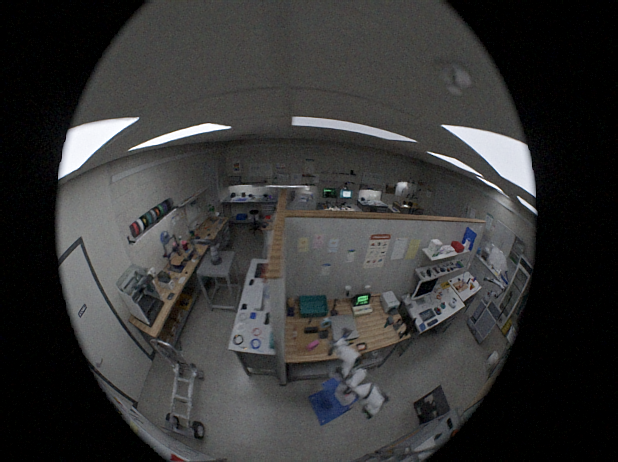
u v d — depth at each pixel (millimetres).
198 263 2569
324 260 1728
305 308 1850
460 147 521
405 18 68
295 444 910
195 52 153
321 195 5841
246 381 1629
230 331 2312
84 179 521
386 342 1355
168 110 405
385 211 5516
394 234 1648
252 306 1831
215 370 1664
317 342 1388
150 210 1772
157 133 738
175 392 1017
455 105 193
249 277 2268
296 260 1714
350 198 5660
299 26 138
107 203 963
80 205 492
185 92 308
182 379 1204
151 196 1892
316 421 1189
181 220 2845
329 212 1610
